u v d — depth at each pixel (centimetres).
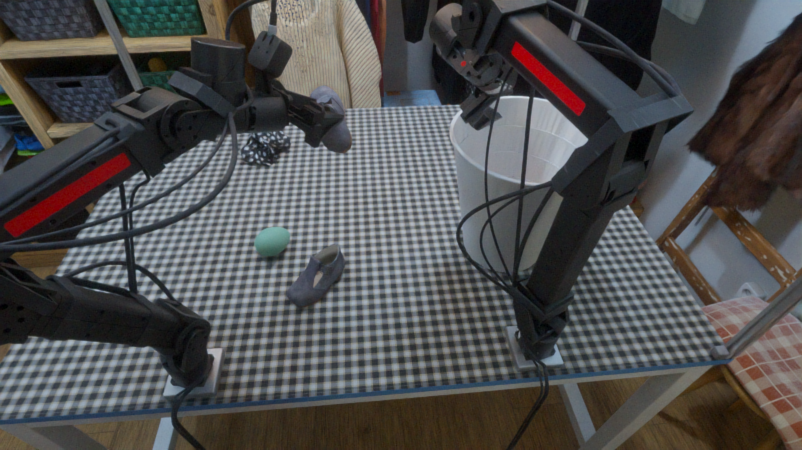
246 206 100.7
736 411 145.0
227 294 82.6
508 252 80.5
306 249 91.3
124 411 66.5
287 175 109.3
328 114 60.8
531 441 140.9
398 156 115.8
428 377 71.2
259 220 97.4
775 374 105.9
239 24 151.4
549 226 74.0
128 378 70.2
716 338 76.9
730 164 125.3
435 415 146.7
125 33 134.1
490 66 57.2
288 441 140.0
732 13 151.3
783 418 98.5
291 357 73.4
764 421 145.9
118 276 85.4
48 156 40.0
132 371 71.1
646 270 88.2
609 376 76.7
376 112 132.2
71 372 70.8
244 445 138.9
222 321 78.3
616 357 74.1
